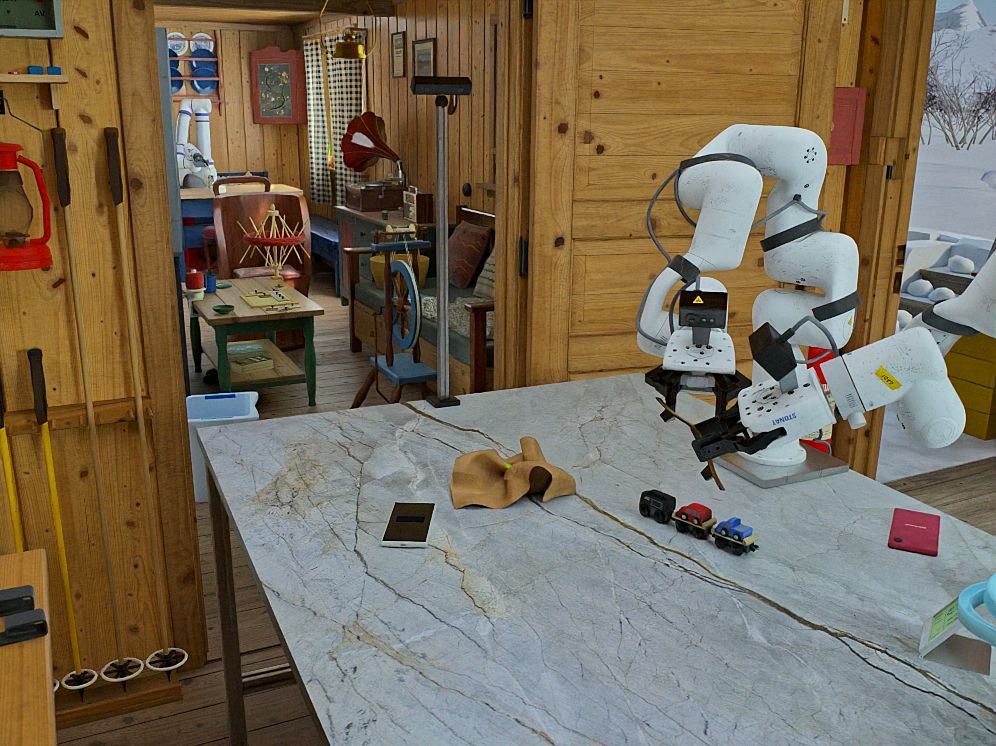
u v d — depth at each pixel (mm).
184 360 3865
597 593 1256
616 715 1002
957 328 1124
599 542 1405
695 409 2033
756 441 1121
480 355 3991
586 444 1815
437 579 1290
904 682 1061
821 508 1530
